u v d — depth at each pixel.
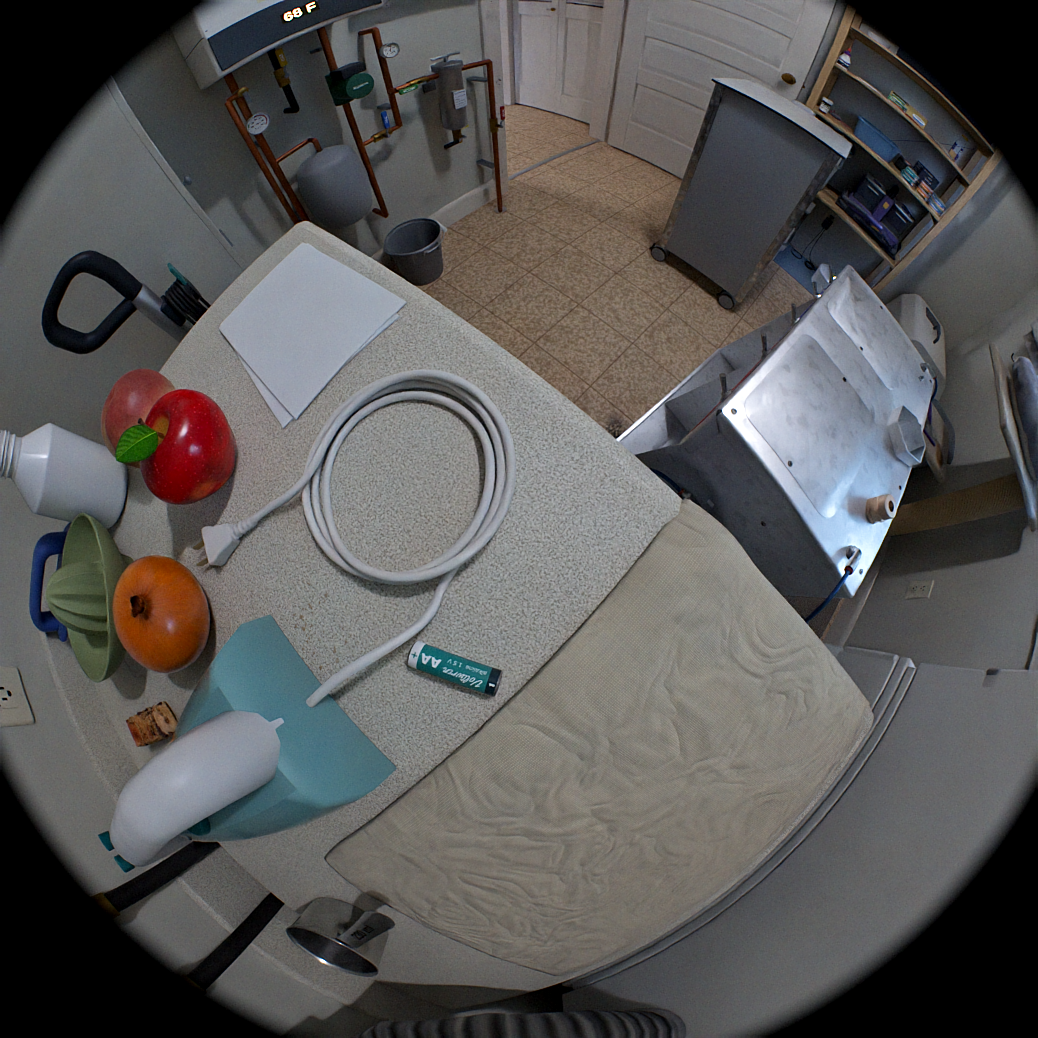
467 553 0.181
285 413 0.214
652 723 0.174
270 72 0.287
